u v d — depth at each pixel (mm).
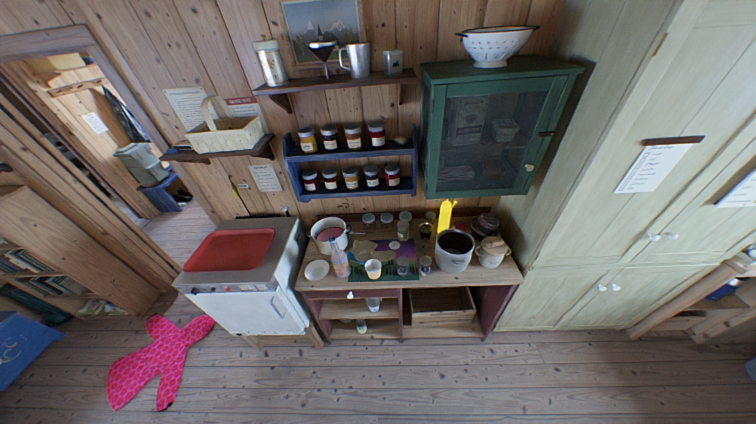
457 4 896
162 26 951
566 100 816
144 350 1892
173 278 2304
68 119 2455
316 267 1360
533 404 1474
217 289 1183
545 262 1184
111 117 2868
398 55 912
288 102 1124
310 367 1735
